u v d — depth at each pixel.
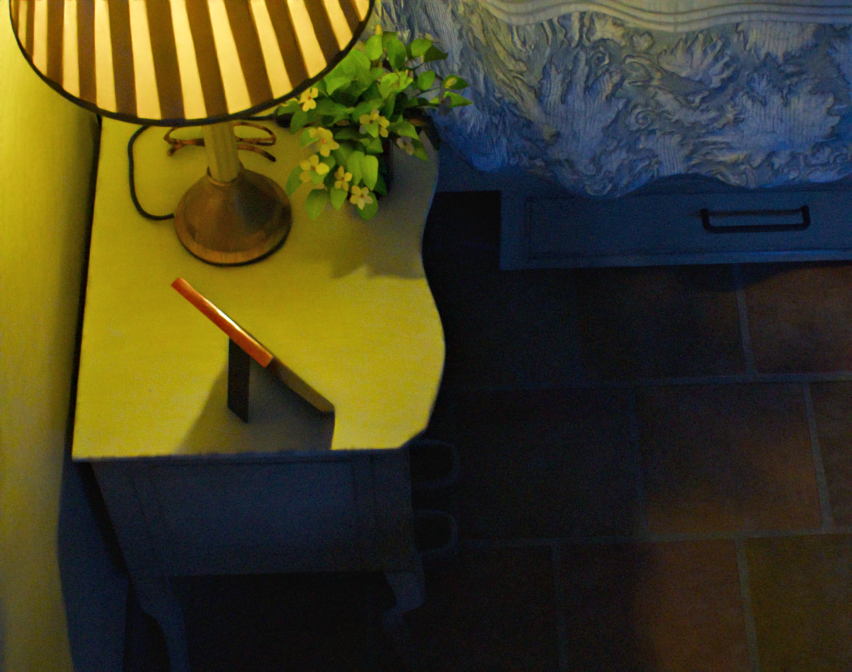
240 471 2.059
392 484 2.092
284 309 2.087
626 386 2.784
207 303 1.875
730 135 2.392
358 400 2.019
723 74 2.314
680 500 2.675
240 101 1.726
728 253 2.840
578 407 2.764
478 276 2.898
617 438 2.733
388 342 2.060
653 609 2.582
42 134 2.037
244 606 2.598
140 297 2.100
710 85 2.329
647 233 2.797
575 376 2.795
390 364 2.044
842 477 2.688
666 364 2.802
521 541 2.646
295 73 1.739
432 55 2.125
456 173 2.607
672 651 2.547
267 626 2.581
